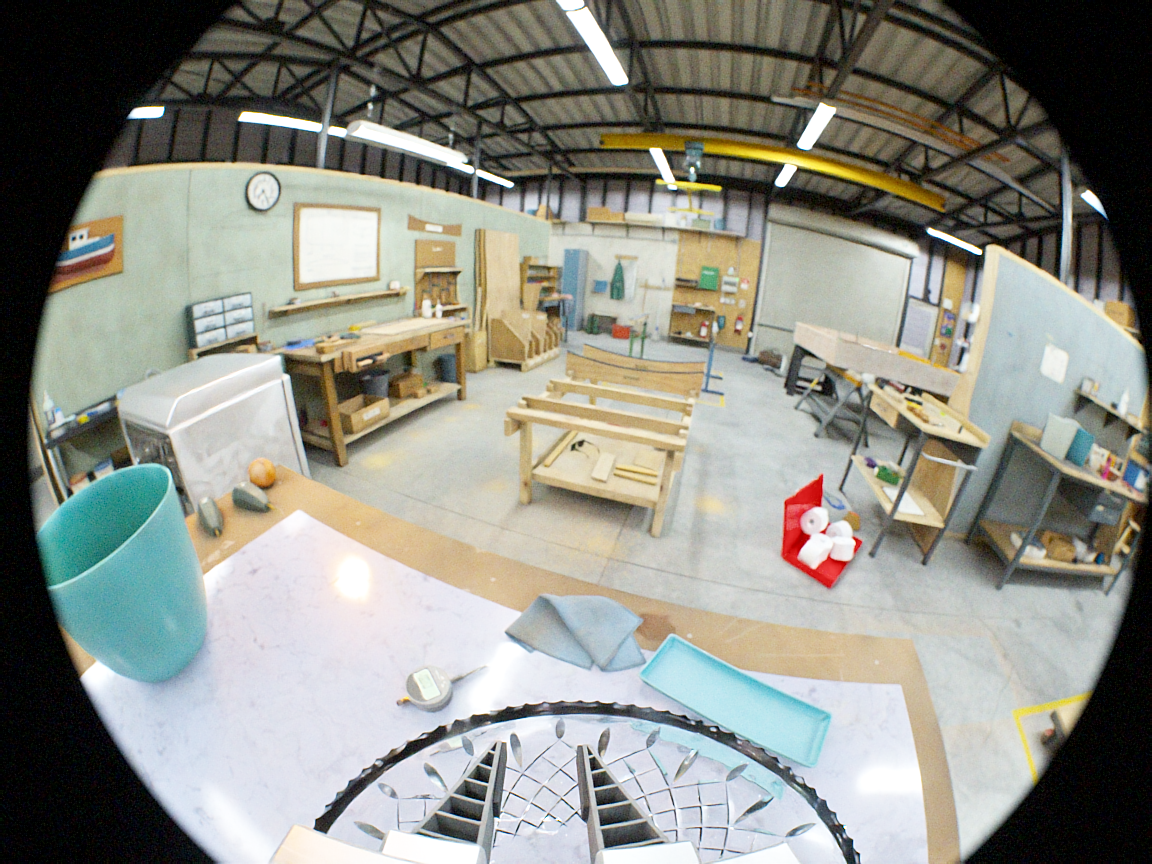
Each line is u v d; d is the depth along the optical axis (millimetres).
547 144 5362
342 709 338
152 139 1490
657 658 465
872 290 6187
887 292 6081
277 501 693
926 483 1996
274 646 385
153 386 877
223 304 1617
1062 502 1468
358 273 2833
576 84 3764
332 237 2440
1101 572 1000
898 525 2116
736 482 2605
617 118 4704
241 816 158
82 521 226
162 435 797
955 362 5878
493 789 87
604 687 432
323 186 2171
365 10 1544
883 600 1517
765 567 1795
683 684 433
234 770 203
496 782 92
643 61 2952
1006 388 1505
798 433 3616
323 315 2616
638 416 1889
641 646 498
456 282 4073
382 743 314
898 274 5847
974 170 2640
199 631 316
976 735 704
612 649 482
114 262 841
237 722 260
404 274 3407
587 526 2052
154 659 219
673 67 3192
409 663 426
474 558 639
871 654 452
